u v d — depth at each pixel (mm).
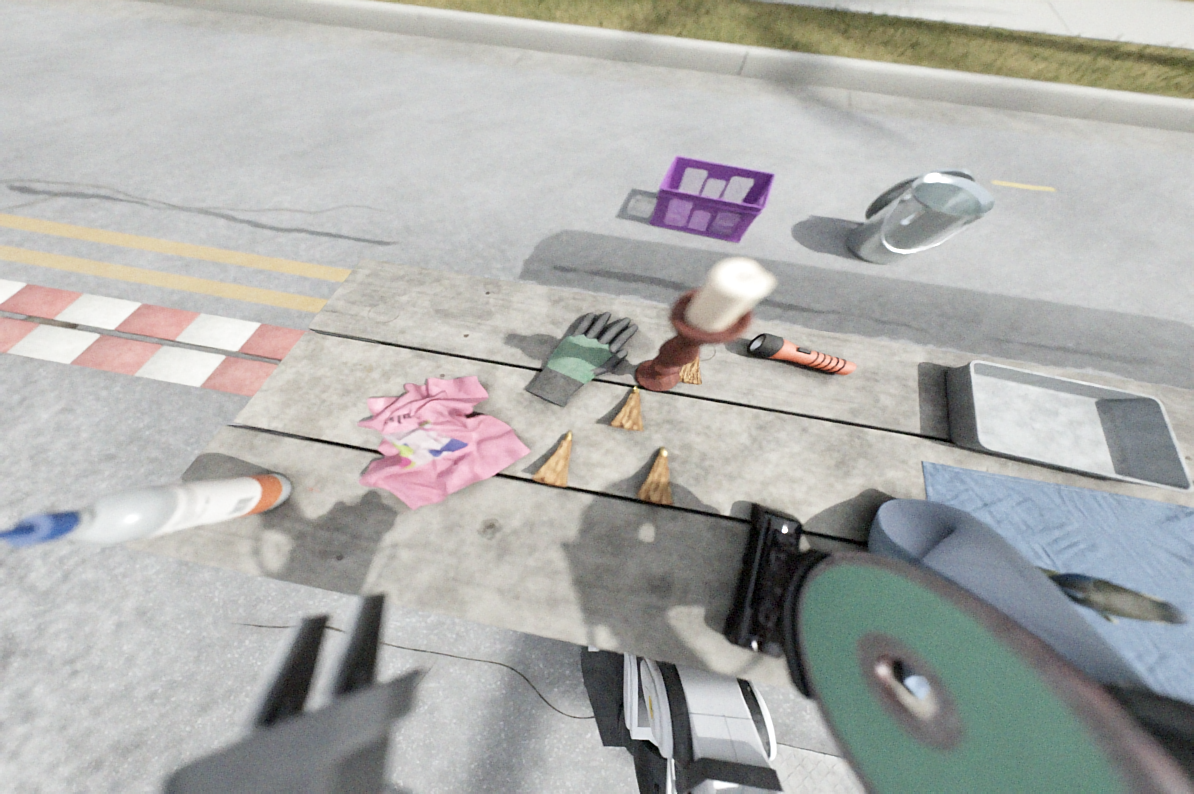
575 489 395
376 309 479
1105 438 423
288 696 162
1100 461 410
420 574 342
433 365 444
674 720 418
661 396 435
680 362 306
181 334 1135
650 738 616
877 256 1536
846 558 253
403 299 488
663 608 335
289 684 165
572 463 394
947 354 475
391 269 511
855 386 448
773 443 412
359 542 352
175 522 268
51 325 1251
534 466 392
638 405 413
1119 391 414
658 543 360
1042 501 391
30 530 210
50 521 214
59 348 1099
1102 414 437
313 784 122
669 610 335
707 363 457
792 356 431
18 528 207
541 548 355
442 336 463
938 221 1282
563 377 419
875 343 479
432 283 502
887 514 375
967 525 336
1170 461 384
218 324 1156
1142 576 360
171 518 264
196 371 1078
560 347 434
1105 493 395
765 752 395
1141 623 341
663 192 1434
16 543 209
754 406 439
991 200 1277
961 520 344
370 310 478
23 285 1201
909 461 407
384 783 140
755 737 395
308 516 362
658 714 432
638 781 613
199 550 345
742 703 430
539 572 345
